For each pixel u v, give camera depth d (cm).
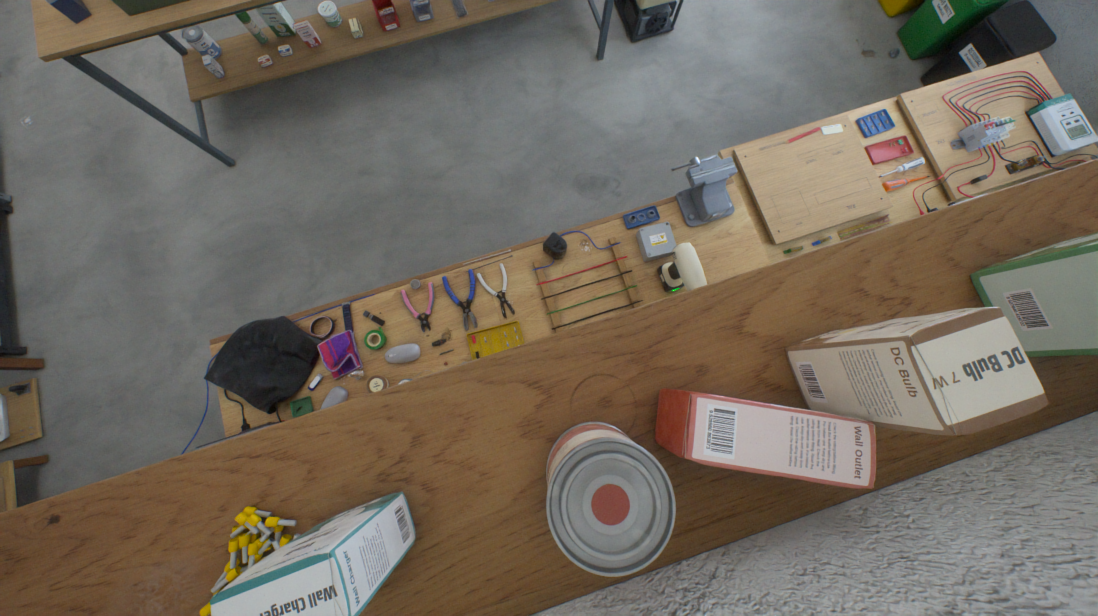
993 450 31.4
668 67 238.9
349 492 31.1
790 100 235.0
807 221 136.4
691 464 31.4
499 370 32.7
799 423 24.7
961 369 21.2
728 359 32.8
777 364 32.7
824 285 33.8
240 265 218.3
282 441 31.7
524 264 127.2
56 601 29.8
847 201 137.6
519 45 241.6
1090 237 29.5
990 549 21.9
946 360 21.3
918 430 22.6
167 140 231.3
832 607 21.5
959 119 142.8
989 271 32.2
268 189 225.9
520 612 29.6
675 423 27.0
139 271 217.9
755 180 139.0
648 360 32.8
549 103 234.9
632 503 23.5
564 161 228.6
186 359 209.6
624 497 23.5
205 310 214.1
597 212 223.2
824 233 139.3
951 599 19.6
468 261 127.4
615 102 234.9
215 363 120.4
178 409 205.3
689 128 232.0
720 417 24.7
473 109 234.3
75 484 199.1
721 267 126.9
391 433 31.8
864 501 30.2
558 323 121.7
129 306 214.5
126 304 214.7
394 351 120.2
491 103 235.0
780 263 34.2
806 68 238.6
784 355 32.8
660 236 123.5
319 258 218.9
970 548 22.4
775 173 139.4
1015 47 193.3
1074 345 28.6
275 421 119.1
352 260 218.7
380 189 225.8
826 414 24.8
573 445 25.3
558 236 121.6
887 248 34.4
